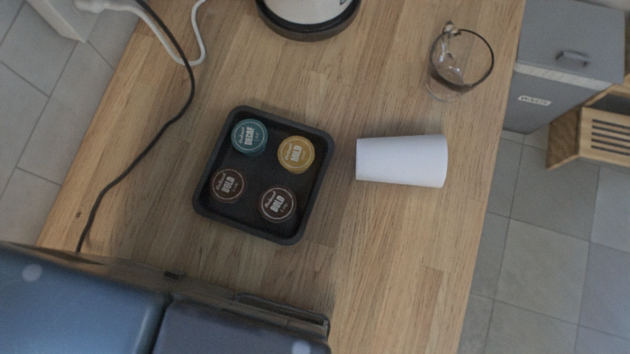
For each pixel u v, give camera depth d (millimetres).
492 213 1506
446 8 673
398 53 653
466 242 577
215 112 630
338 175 604
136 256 577
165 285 335
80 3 471
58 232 586
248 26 668
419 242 578
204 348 264
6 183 499
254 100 635
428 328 549
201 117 628
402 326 550
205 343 265
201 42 655
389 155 544
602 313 1413
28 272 278
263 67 649
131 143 619
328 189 598
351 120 625
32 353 264
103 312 270
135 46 661
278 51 656
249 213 587
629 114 1599
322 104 632
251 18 672
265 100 635
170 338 266
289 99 635
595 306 1419
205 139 619
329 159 578
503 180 1536
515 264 1458
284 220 541
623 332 1396
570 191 1523
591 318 1409
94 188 602
